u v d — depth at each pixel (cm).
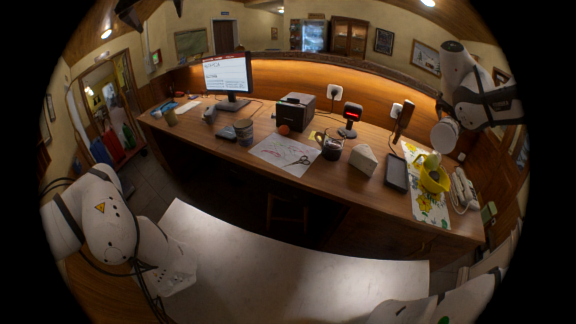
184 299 28.1
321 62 70.2
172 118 77.9
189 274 32.8
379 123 76.0
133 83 247.4
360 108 56.8
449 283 48.0
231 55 69.2
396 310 18.5
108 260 8.3
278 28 473.1
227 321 25.7
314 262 40.2
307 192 50.2
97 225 8.3
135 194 128.2
